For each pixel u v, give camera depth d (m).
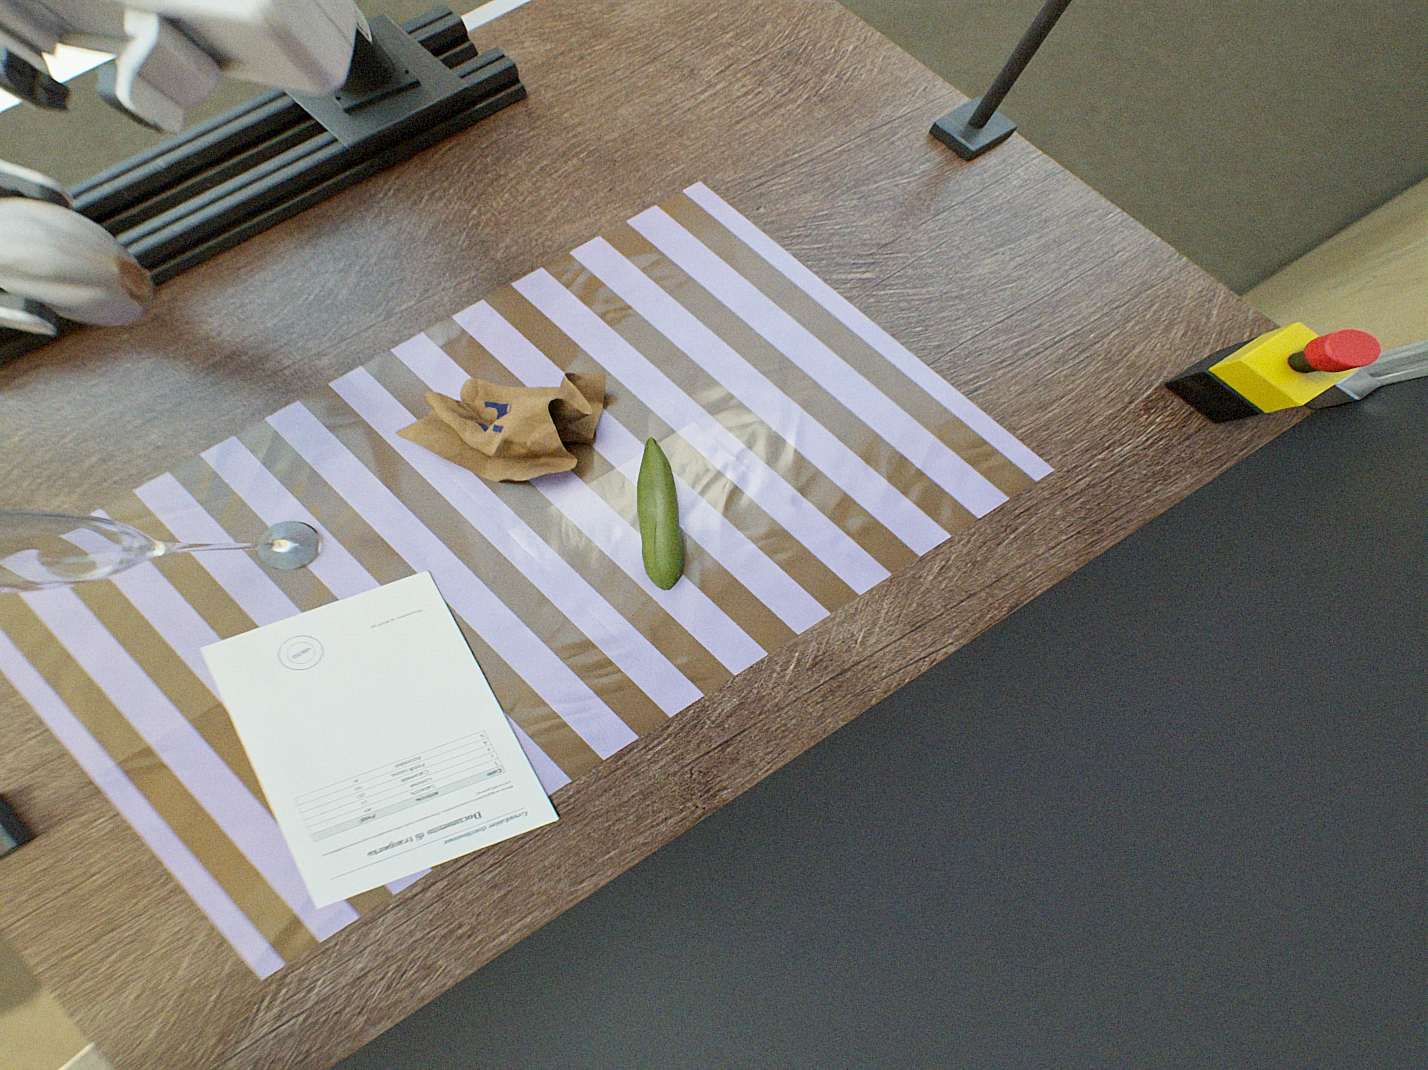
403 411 0.360
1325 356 0.286
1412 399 0.301
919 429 0.357
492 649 0.334
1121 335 0.369
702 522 0.347
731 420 0.359
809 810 0.265
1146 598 0.269
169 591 0.340
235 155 0.379
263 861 0.314
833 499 0.350
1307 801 0.141
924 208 0.386
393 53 0.359
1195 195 1.189
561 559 0.343
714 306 0.372
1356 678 0.165
